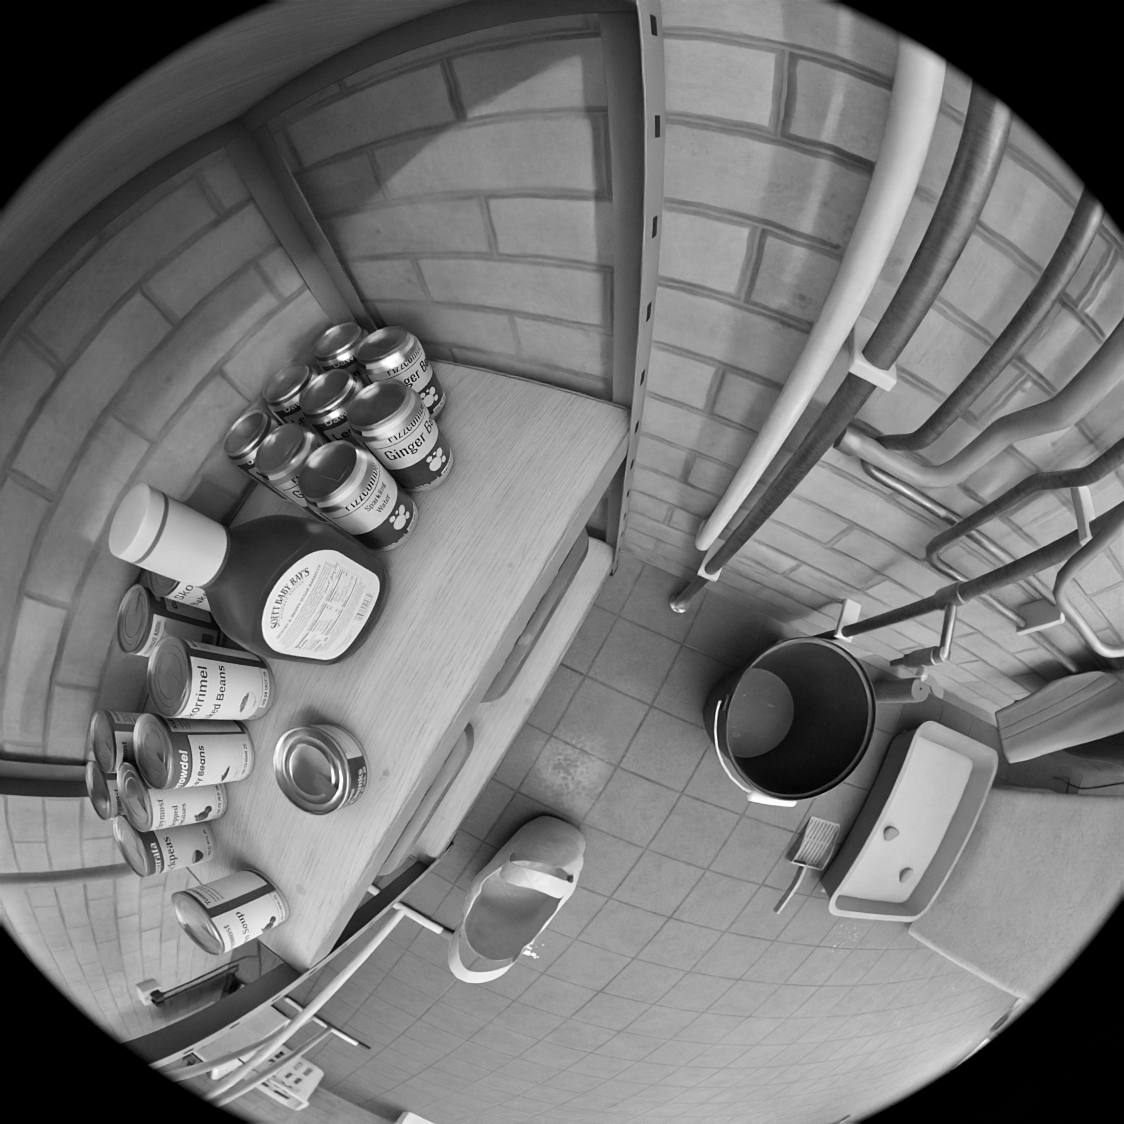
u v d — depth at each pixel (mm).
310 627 247
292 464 277
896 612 398
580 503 356
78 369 147
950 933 266
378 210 258
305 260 300
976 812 450
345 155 184
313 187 227
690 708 757
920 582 400
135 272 145
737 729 726
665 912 597
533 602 350
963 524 247
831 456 330
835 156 89
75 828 181
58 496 178
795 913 541
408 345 312
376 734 303
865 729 488
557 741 763
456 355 474
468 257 301
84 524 218
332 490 257
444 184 216
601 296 296
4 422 88
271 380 321
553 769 743
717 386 335
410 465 323
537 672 722
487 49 73
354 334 323
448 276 335
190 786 224
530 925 555
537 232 249
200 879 245
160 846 191
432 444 324
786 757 632
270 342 343
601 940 584
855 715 526
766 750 701
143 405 238
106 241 91
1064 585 121
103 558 252
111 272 120
